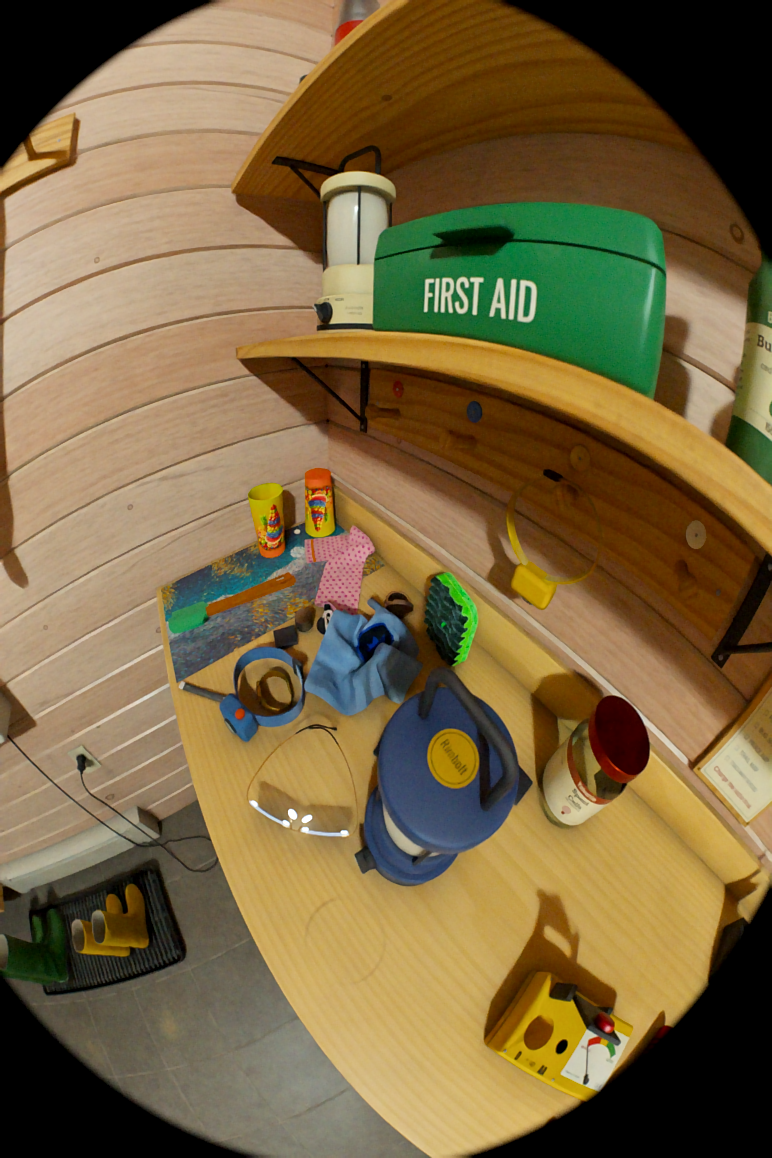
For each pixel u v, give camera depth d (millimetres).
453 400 388
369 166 285
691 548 173
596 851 228
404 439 496
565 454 281
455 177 239
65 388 305
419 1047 112
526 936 182
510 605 439
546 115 91
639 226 52
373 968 182
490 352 138
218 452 576
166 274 342
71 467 368
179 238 320
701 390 129
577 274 94
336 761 358
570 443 271
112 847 667
